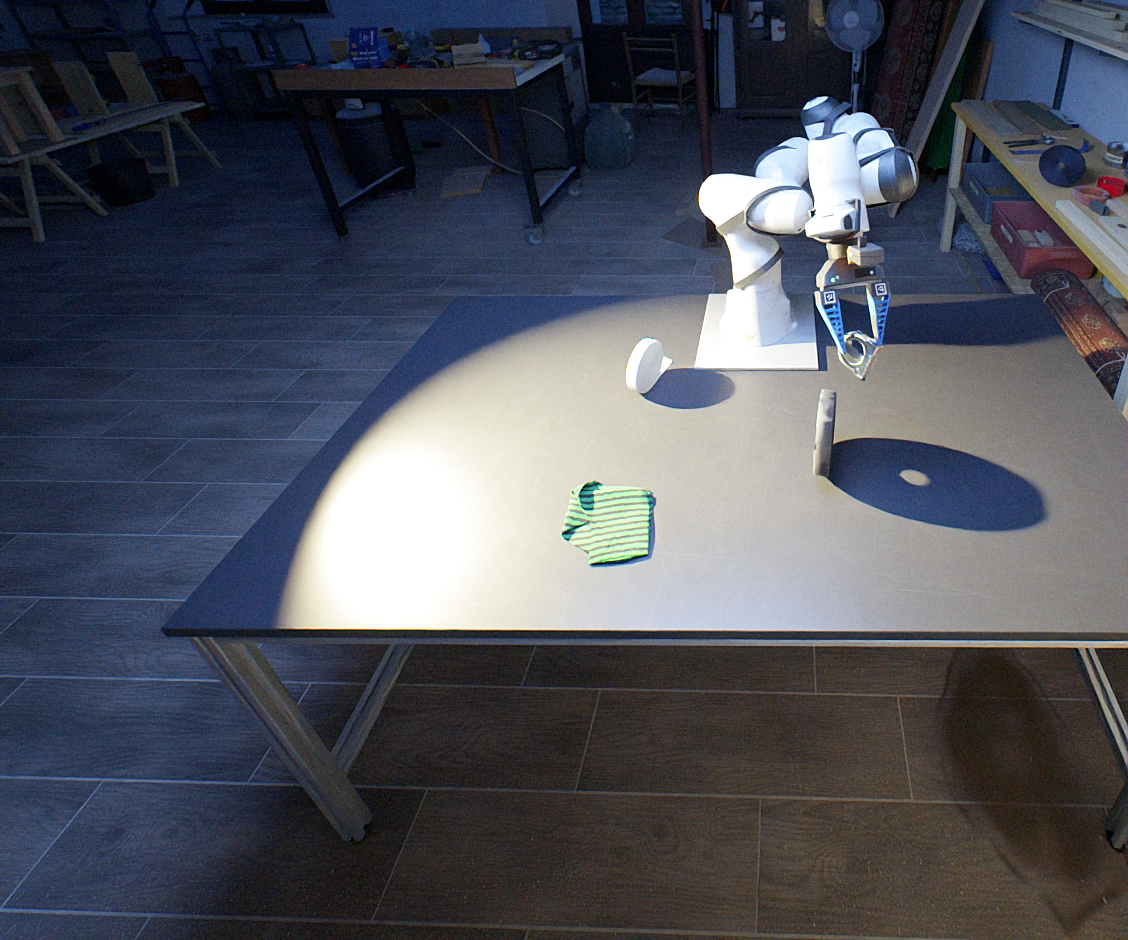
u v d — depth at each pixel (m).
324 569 0.854
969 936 0.992
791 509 0.934
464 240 3.276
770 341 1.288
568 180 3.549
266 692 0.903
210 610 0.803
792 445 1.050
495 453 1.041
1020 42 3.126
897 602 0.803
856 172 0.939
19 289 2.867
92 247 3.251
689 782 1.176
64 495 1.800
